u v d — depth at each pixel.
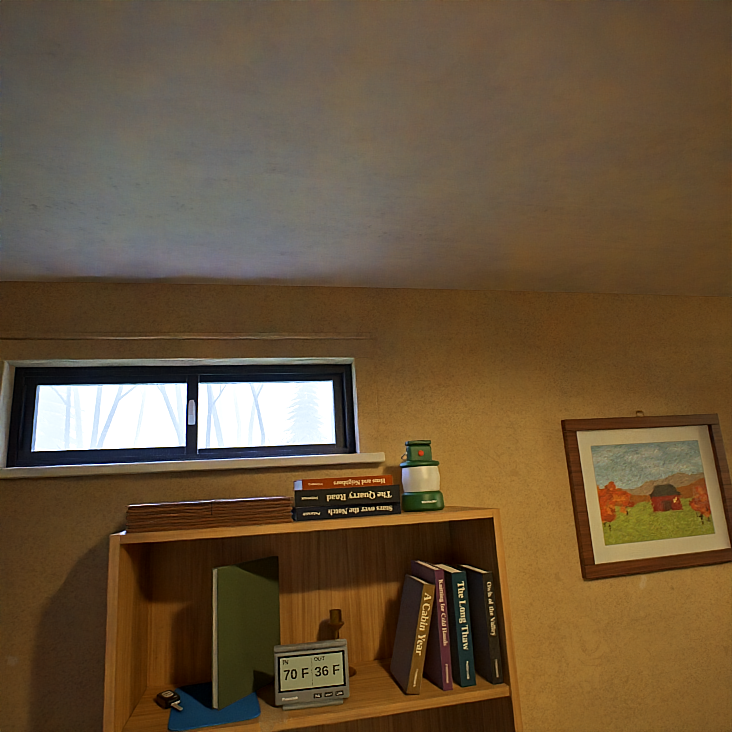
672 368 1.660
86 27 0.626
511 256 1.363
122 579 0.976
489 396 1.508
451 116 0.827
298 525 1.033
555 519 1.457
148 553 1.208
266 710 0.996
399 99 0.783
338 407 1.504
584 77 0.757
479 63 0.722
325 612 1.267
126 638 0.993
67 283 1.349
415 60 0.711
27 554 1.183
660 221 1.213
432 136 0.873
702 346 1.705
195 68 0.701
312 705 0.996
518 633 1.360
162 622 1.192
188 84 0.728
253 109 0.786
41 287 1.333
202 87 0.736
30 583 1.170
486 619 1.086
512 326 1.579
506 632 1.061
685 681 1.418
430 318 1.531
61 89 0.719
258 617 1.135
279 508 1.064
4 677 1.115
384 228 1.177
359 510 1.125
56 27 0.622
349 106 0.792
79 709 1.129
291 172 0.949
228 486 1.307
